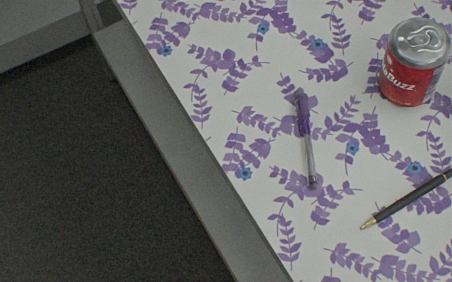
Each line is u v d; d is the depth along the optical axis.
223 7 0.874
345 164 0.762
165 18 0.872
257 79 0.821
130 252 1.608
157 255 1.600
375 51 0.828
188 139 1.476
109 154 1.732
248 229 1.373
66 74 1.853
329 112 0.793
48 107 1.808
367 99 0.798
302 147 0.775
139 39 0.876
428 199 0.736
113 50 1.598
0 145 1.765
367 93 0.802
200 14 0.871
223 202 1.403
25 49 1.767
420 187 0.733
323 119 0.790
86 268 1.597
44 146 1.755
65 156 1.737
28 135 1.773
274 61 0.831
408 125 0.779
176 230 1.626
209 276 1.569
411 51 0.718
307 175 0.759
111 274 1.586
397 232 0.722
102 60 1.736
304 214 0.738
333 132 0.781
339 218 0.733
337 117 0.790
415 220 0.726
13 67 1.875
